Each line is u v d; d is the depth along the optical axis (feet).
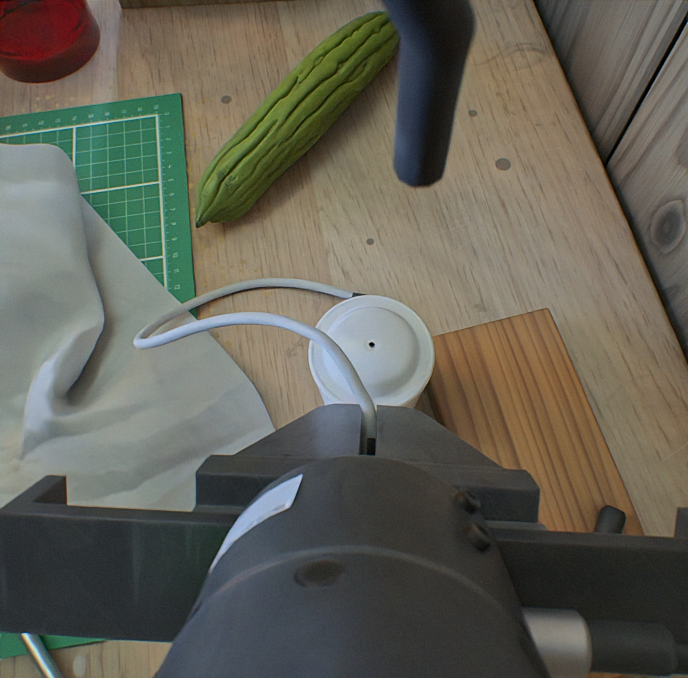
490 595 0.279
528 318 1.022
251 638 0.222
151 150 1.224
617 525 0.864
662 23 0.981
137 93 1.294
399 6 0.169
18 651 0.883
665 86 1.000
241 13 1.379
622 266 1.115
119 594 0.415
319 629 0.217
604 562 0.396
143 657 0.885
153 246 1.139
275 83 1.298
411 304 1.093
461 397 0.971
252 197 1.123
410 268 1.121
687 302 1.043
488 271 1.116
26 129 1.251
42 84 1.309
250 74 1.309
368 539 0.284
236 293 1.108
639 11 1.034
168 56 1.333
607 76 1.167
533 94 1.273
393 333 0.792
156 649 0.889
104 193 1.187
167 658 0.260
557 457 0.932
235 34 1.354
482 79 1.292
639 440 0.993
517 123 1.245
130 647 0.890
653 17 1.000
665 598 0.398
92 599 0.416
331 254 1.136
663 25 0.979
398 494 0.339
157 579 0.412
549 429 0.949
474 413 0.961
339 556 0.266
